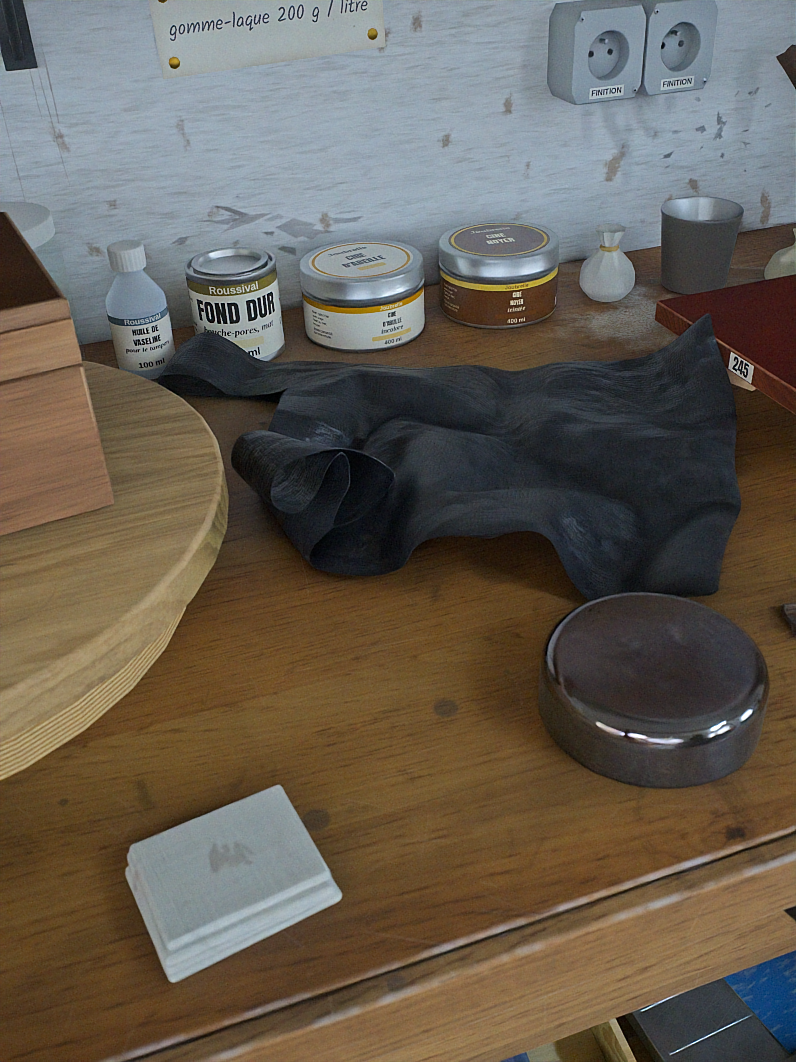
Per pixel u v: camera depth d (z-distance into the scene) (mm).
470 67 917
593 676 485
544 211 1015
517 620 575
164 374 804
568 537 600
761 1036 1048
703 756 462
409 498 636
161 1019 391
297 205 931
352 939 416
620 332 884
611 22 888
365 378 767
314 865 422
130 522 545
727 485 635
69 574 509
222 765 496
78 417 516
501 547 633
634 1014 1034
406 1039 414
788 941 605
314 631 575
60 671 456
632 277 929
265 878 418
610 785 476
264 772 491
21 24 782
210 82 852
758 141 1053
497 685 533
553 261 890
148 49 824
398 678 541
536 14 911
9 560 521
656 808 464
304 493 646
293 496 650
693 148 1032
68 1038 387
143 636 494
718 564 569
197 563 530
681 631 508
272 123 886
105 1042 385
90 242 888
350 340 864
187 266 840
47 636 470
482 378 786
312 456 648
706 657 492
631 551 615
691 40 936
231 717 522
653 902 425
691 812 461
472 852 448
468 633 568
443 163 955
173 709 529
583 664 492
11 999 400
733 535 633
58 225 872
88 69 818
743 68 1004
